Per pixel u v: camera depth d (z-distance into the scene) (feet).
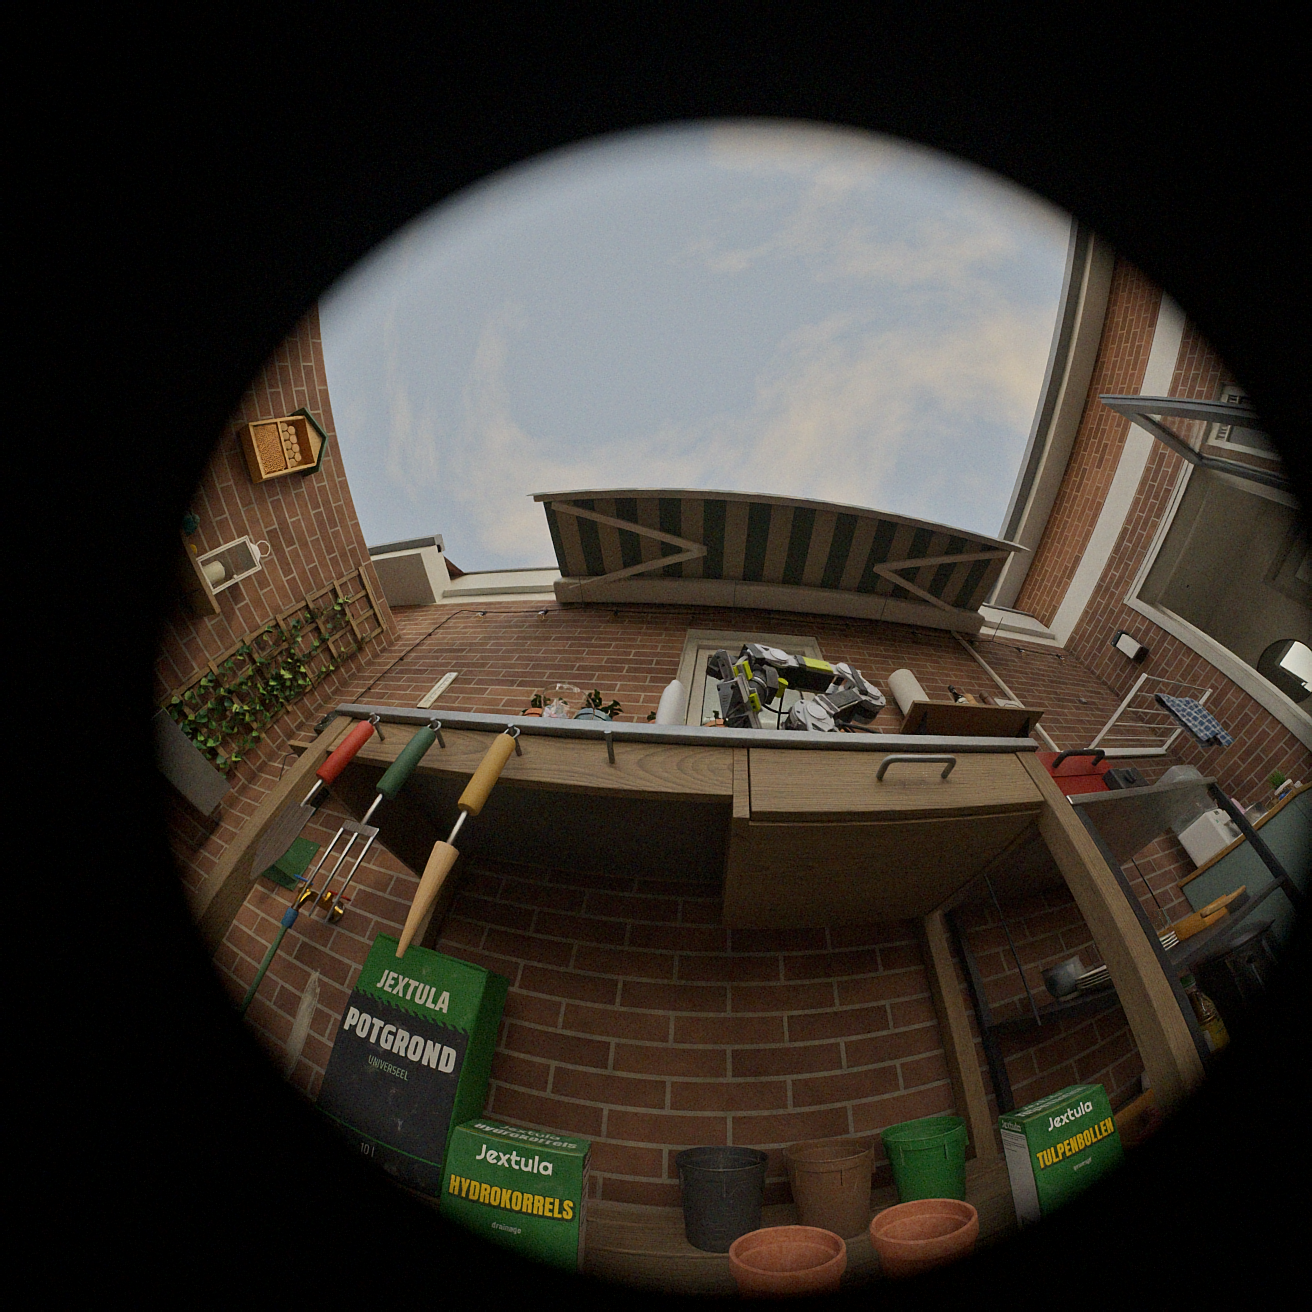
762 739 1.489
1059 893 2.456
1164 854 2.652
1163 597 5.990
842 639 5.843
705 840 2.016
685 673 4.964
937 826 1.352
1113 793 1.482
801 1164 0.847
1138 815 1.670
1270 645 4.260
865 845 1.414
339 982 1.334
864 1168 0.806
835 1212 0.659
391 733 1.328
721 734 1.487
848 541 5.568
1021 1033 1.604
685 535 5.508
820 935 2.281
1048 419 5.710
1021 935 2.196
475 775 1.058
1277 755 2.255
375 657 4.454
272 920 1.391
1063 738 4.283
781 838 1.341
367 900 1.864
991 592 8.936
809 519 5.301
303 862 1.854
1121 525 5.067
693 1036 1.703
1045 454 6.180
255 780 2.264
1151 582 4.728
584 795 1.730
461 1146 0.455
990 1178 0.731
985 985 1.923
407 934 0.639
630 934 2.177
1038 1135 0.533
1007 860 1.839
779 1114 1.360
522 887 2.302
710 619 5.992
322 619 3.279
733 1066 1.578
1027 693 5.162
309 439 2.189
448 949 1.806
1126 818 1.663
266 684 2.482
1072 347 4.338
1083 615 6.461
